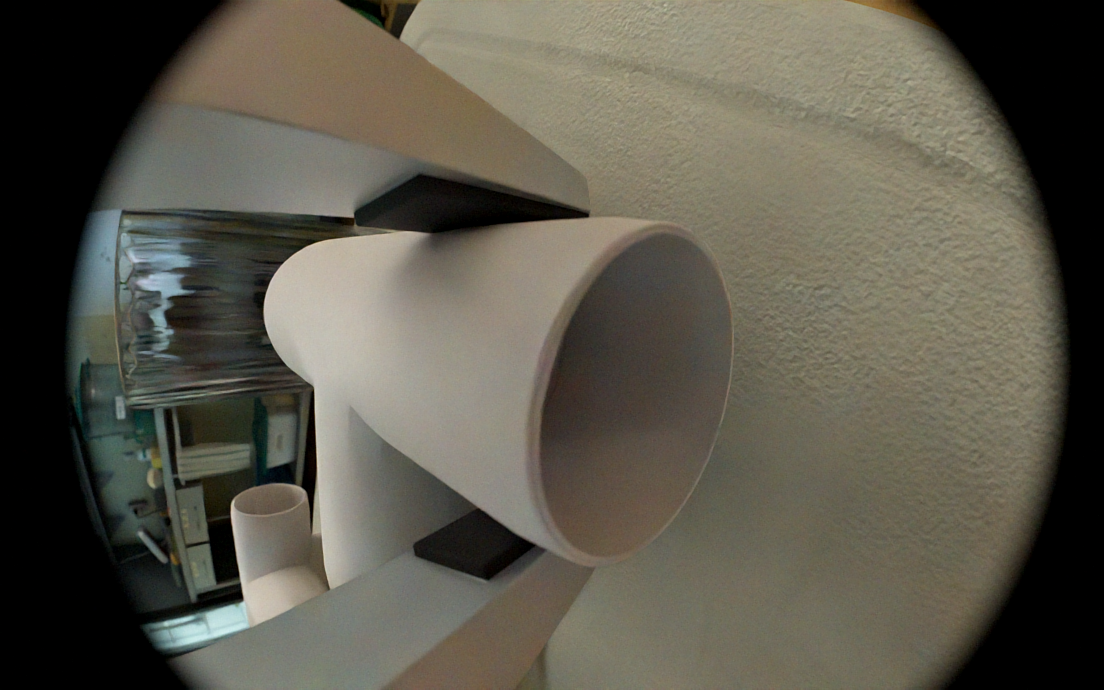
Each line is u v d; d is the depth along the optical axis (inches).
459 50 6.00
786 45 3.01
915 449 2.66
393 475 2.48
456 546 2.00
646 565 4.26
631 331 2.62
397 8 58.46
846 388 2.95
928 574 2.60
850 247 2.87
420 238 2.30
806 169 3.03
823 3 2.81
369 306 2.08
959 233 2.40
